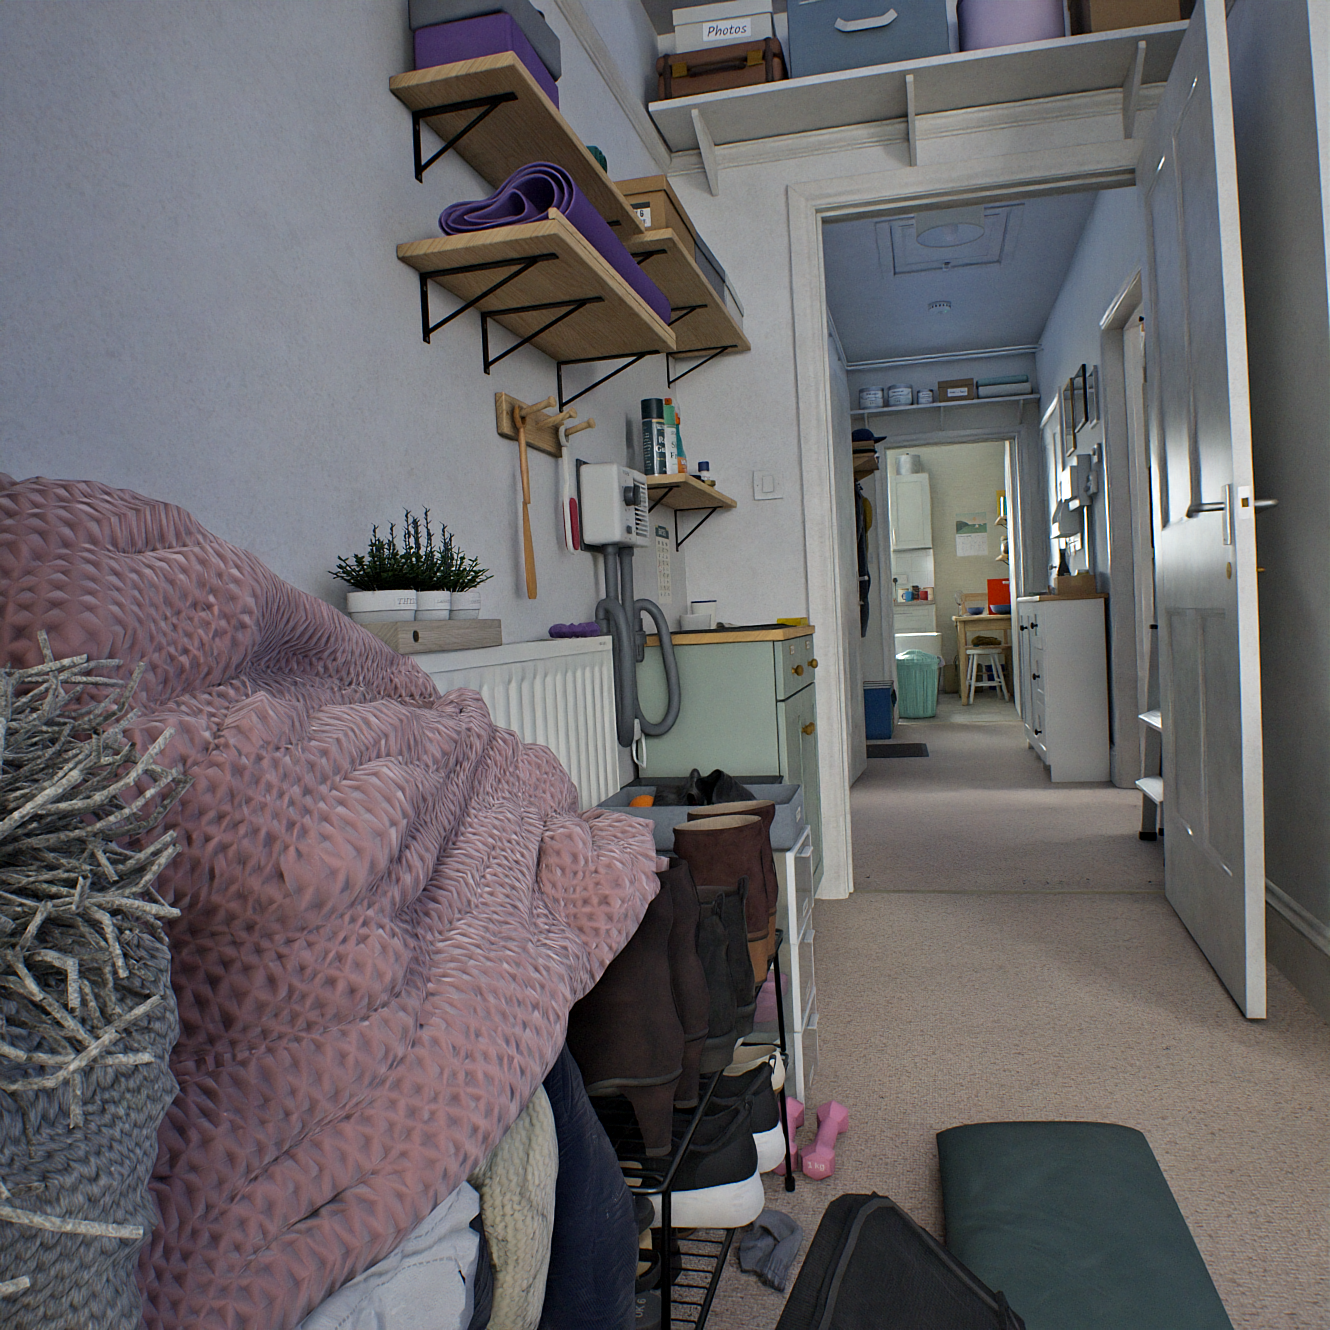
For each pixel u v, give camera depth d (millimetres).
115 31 945
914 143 2858
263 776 405
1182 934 2558
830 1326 512
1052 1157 1343
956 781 5028
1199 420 2270
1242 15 2220
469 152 1675
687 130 2952
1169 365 2563
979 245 5088
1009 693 9785
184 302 1034
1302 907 2154
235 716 420
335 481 1297
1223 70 1928
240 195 1127
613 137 2583
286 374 1203
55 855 265
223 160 1099
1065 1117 1679
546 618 1997
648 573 2737
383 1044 436
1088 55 2613
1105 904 2856
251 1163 376
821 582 3046
